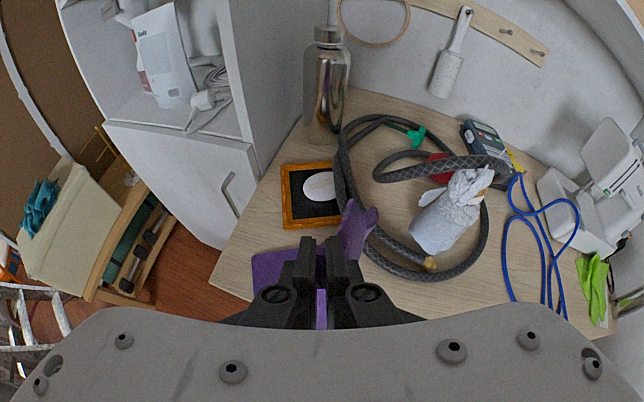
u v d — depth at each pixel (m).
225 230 0.627
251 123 0.262
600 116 0.218
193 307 0.852
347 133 0.385
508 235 0.306
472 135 0.391
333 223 0.291
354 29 0.397
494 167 0.174
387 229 0.302
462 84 0.415
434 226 0.244
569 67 0.209
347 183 0.302
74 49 0.152
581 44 0.139
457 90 0.434
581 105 0.250
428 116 0.480
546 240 0.297
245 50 0.187
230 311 0.868
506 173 0.189
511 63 0.306
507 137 0.467
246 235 0.283
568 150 0.370
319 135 0.365
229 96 0.353
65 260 0.335
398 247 0.270
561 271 0.262
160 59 0.251
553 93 0.290
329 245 0.092
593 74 0.164
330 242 0.092
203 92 0.296
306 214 0.299
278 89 0.301
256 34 0.190
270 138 0.336
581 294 0.225
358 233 0.140
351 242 0.127
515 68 0.310
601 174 0.166
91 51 0.200
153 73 0.273
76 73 0.368
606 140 0.146
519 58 0.284
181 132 0.298
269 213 0.304
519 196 0.363
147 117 0.323
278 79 0.288
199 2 0.350
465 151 0.419
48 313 0.526
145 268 0.797
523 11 0.189
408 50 0.401
